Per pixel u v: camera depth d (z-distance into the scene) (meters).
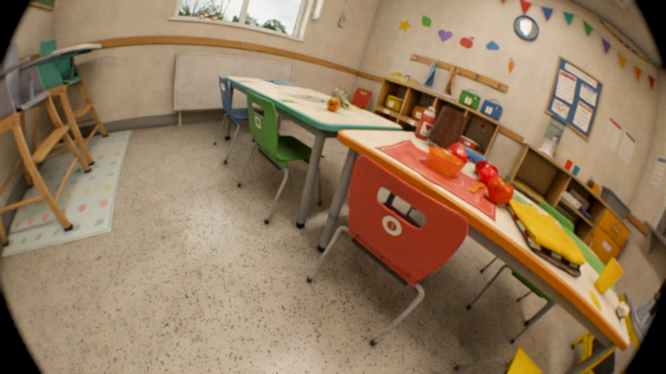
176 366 0.282
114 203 0.613
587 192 0.972
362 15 2.268
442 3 1.701
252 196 1.011
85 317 0.203
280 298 0.591
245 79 1.282
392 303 0.667
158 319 0.367
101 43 0.658
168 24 1.027
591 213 0.848
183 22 1.109
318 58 2.247
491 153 1.778
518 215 0.364
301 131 2.146
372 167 0.398
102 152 0.842
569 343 0.363
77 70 0.586
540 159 1.372
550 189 1.286
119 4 0.596
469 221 0.361
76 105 0.705
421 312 0.645
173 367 0.275
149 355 0.263
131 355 0.228
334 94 1.035
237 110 1.310
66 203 0.426
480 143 1.838
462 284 0.801
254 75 1.755
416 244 0.379
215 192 0.947
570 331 0.435
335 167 1.575
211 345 0.381
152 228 0.622
